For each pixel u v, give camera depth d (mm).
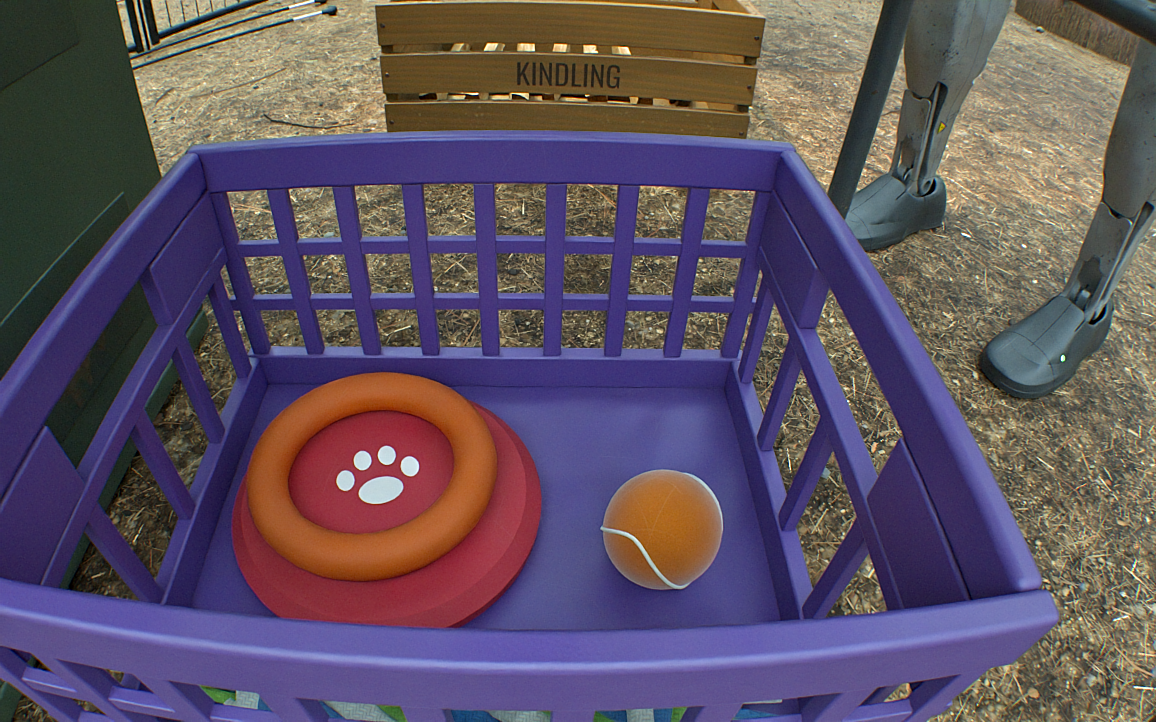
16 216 299
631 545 334
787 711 311
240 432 429
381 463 403
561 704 161
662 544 327
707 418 465
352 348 471
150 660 154
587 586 369
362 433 421
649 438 451
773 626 154
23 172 300
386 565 329
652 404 475
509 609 357
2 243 290
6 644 161
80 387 367
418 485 391
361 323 448
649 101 717
